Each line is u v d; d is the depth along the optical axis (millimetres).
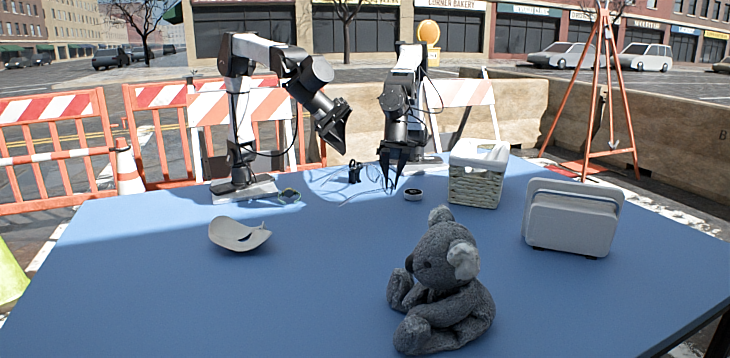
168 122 6262
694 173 3298
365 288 732
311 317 652
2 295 1724
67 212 2869
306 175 1339
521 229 909
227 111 2258
